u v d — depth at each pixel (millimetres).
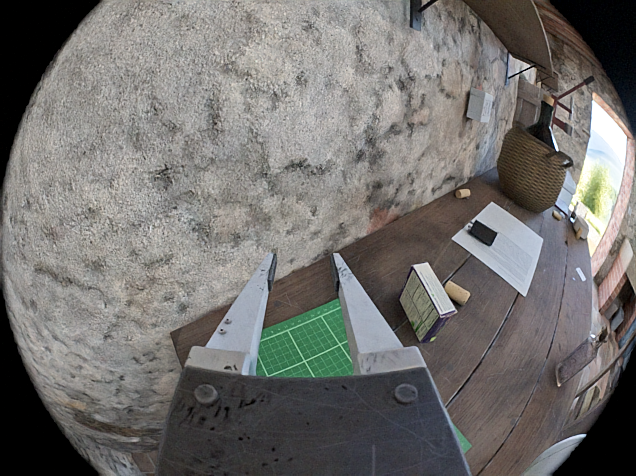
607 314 851
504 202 613
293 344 290
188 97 170
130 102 132
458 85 403
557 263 406
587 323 247
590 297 300
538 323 290
